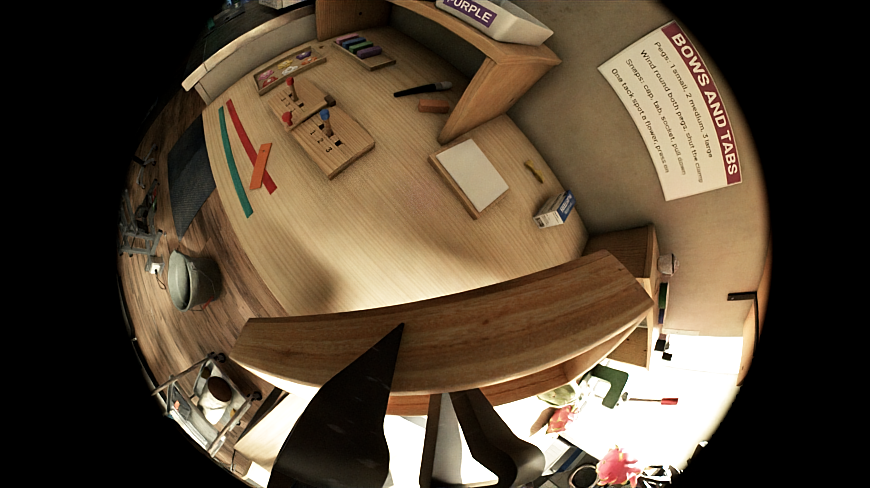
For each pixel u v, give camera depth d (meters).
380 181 0.262
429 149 0.295
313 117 0.210
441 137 0.285
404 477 0.206
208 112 0.118
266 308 0.718
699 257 0.159
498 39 0.112
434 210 0.287
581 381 0.389
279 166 0.206
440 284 0.278
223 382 0.375
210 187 0.570
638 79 0.110
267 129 0.195
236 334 0.598
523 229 0.345
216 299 0.555
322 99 0.215
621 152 0.238
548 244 0.367
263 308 0.710
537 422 0.327
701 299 0.166
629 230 0.315
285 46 0.178
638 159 0.214
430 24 0.259
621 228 0.342
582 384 0.369
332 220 0.234
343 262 0.234
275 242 0.200
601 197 0.344
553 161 0.387
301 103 0.202
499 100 0.256
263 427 0.131
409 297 0.261
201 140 0.473
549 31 0.116
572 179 0.379
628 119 0.182
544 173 0.392
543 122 0.330
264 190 0.196
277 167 0.205
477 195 0.290
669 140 0.131
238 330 0.610
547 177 0.394
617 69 0.127
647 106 0.131
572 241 0.403
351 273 0.237
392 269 0.257
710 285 0.133
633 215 0.294
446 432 0.058
